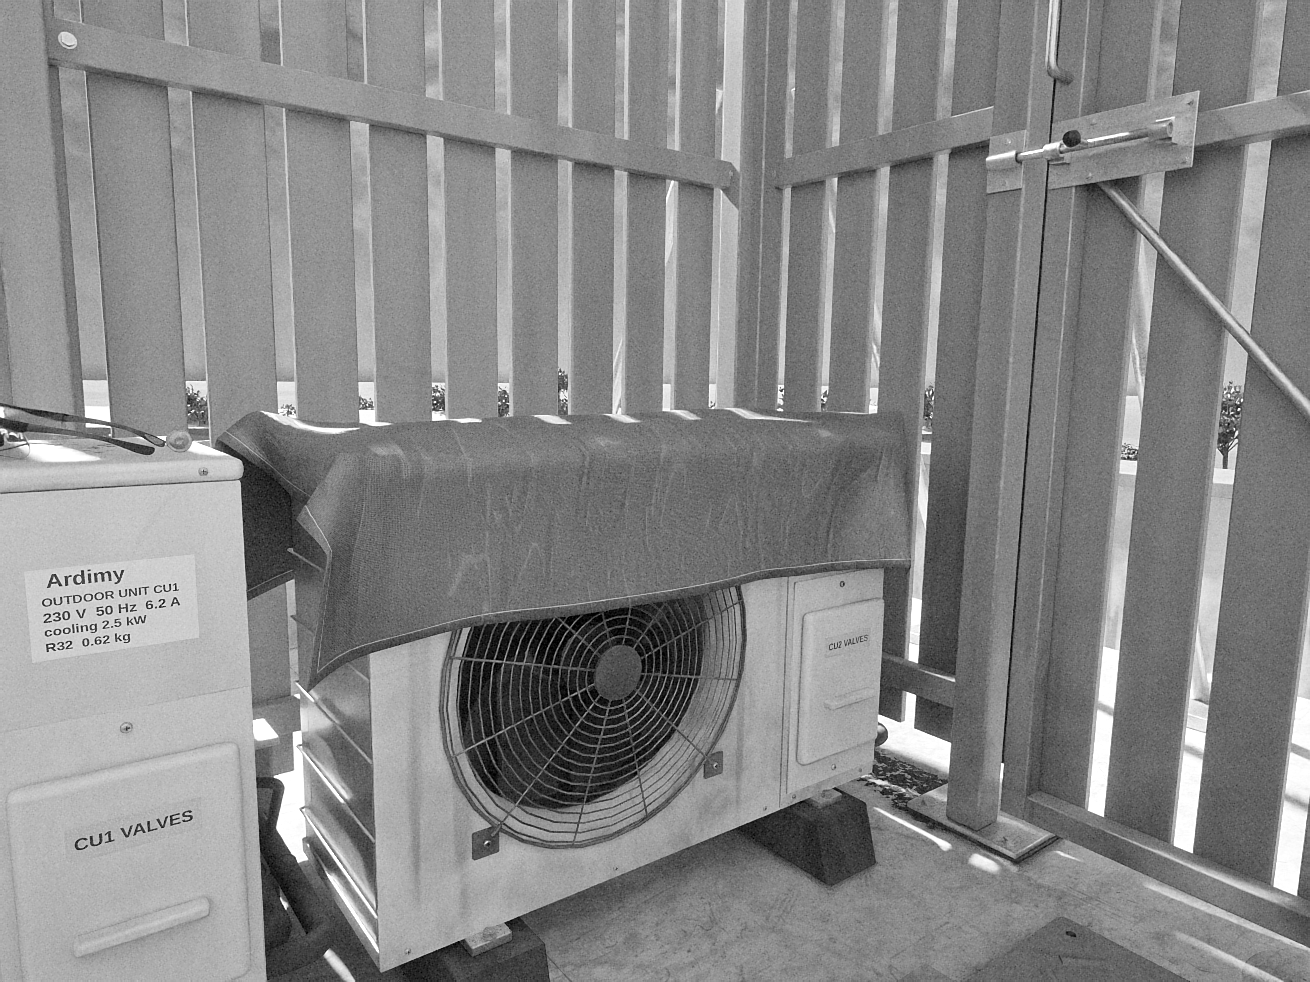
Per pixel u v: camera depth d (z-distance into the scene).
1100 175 1.166
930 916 1.191
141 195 1.152
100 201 1.126
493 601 0.911
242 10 1.197
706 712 1.176
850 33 1.573
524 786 1.235
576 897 1.221
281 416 1.012
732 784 1.206
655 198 1.652
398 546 0.844
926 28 1.449
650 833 1.124
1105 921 1.187
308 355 1.305
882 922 1.176
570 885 1.055
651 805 1.119
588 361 1.606
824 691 1.267
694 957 1.100
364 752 0.916
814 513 1.193
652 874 1.280
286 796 1.492
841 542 1.241
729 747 1.193
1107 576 1.249
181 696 0.766
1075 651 1.287
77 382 1.135
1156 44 1.148
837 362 1.653
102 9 1.103
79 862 0.714
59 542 0.698
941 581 1.505
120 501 0.720
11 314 1.013
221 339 1.231
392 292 1.370
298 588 1.077
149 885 0.749
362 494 0.801
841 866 1.274
